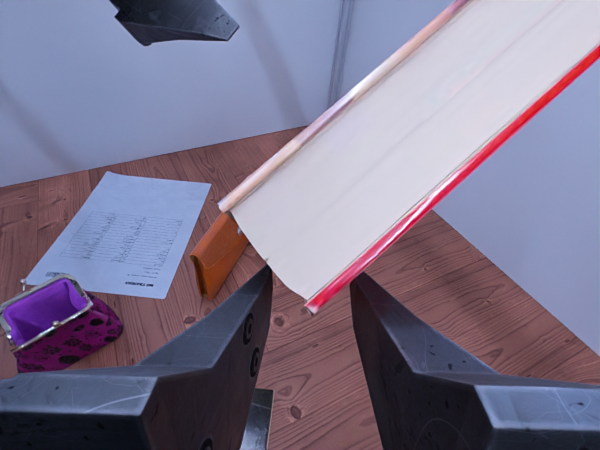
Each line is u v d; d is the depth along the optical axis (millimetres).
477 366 70
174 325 487
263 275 115
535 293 544
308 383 439
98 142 705
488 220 584
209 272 476
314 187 95
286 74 790
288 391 431
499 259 585
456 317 518
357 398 429
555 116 451
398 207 92
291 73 794
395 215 91
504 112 94
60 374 52
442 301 537
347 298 533
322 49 790
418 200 91
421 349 75
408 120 97
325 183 95
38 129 642
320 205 95
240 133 837
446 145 95
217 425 76
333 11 744
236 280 547
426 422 64
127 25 211
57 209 641
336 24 766
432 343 77
